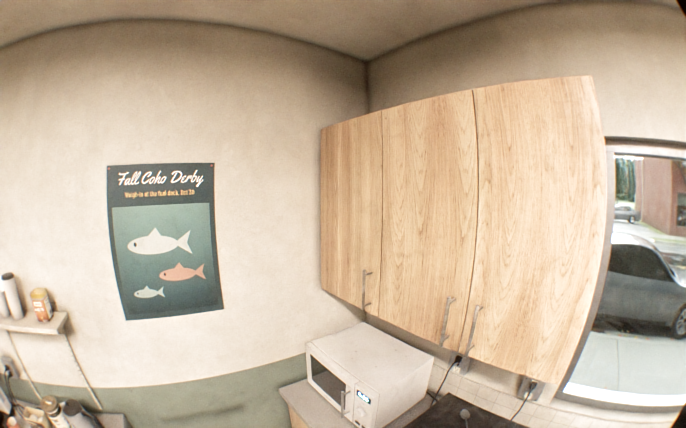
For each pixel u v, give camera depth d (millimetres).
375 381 880
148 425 703
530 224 503
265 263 1112
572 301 395
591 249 365
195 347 915
